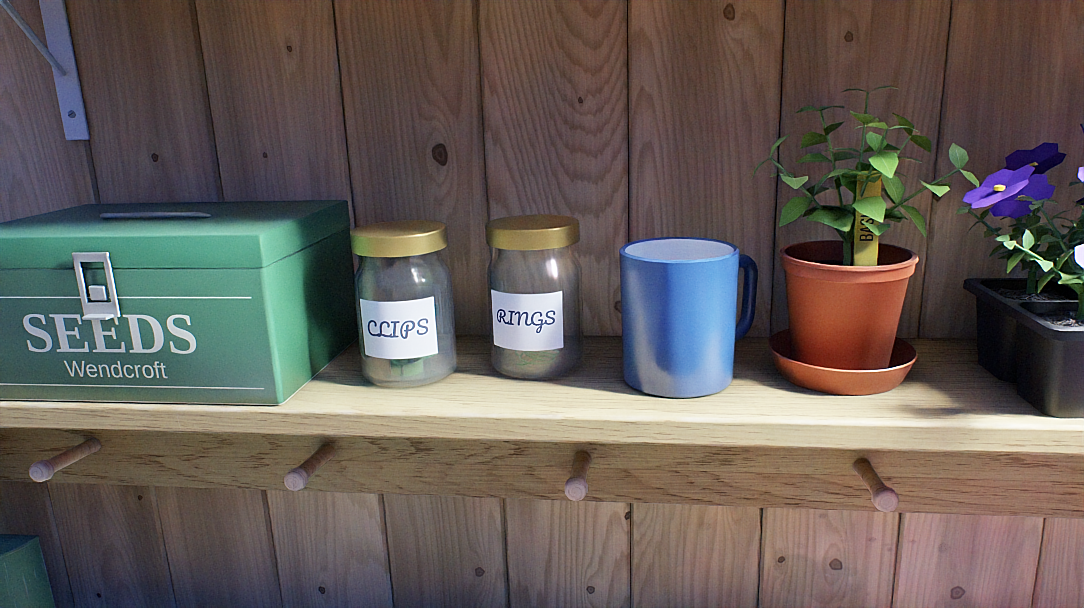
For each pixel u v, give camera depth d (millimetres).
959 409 514
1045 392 497
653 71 630
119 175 714
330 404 559
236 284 535
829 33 606
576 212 669
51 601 756
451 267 698
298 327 582
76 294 553
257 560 811
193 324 548
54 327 563
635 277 537
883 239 642
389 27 648
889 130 619
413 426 542
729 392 555
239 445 696
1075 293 552
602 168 656
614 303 687
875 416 508
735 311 552
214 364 555
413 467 679
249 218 593
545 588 775
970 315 651
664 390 546
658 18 619
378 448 678
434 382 594
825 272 526
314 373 610
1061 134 605
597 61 633
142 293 547
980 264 638
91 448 704
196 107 687
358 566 797
